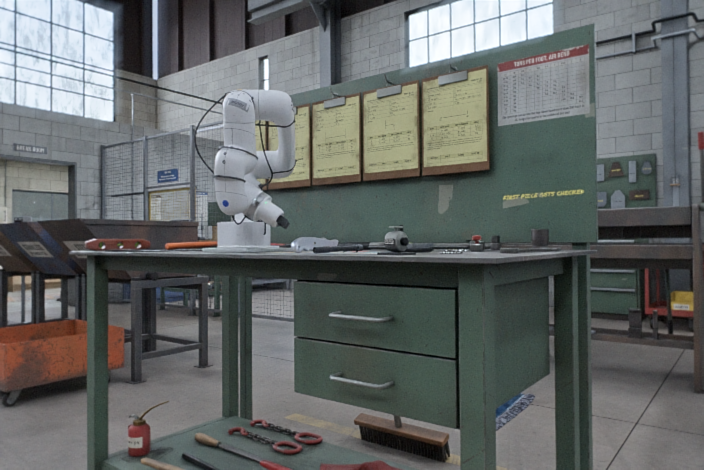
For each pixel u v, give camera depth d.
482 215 1.648
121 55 12.544
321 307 1.180
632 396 3.142
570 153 1.491
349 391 1.132
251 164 1.349
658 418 2.755
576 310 1.421
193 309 6.700
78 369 3.250
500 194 1.614
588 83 1.463
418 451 2.298
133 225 3.587
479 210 1.654
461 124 1.665
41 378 3.082
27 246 4.121
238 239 1.499
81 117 7.858
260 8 9.964
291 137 1.465
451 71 1.715
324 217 2.035
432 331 1.012
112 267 1.745
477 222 1.658
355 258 1.066
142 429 1.824
